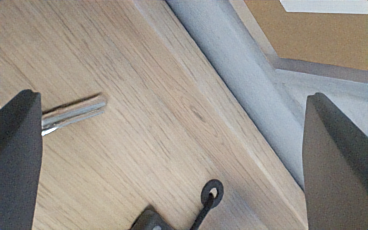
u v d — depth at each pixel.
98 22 0.351
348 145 0.081
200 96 0.348
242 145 0.370
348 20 0.215
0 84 0.316
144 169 0.389
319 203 0.089
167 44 0.321
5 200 0.075
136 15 0.313
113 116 0.369
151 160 0.392
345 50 0.231
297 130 0.358
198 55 0.337
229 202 0.448
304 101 0.325
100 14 0.340
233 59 0.335
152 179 0.394
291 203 0.407
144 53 0.347
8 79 0.319
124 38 0.347
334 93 0.300
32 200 0.089
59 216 0.346
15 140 0.078
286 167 0.414
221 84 0.352
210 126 0.376
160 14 0.316
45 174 0.338
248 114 0.382
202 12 0.315
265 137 0.395
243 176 0.414
